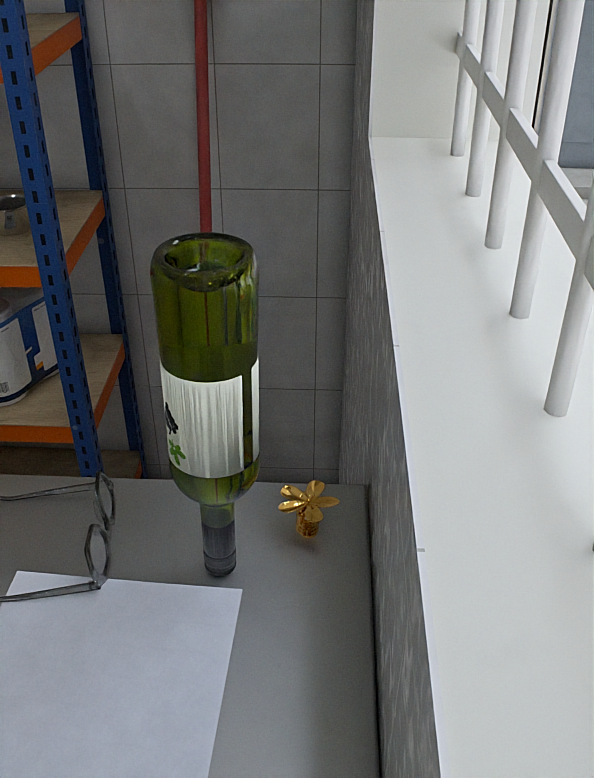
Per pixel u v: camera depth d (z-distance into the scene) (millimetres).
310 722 603
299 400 1943
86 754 580
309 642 665
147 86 1522
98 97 1537
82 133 1578
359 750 584
